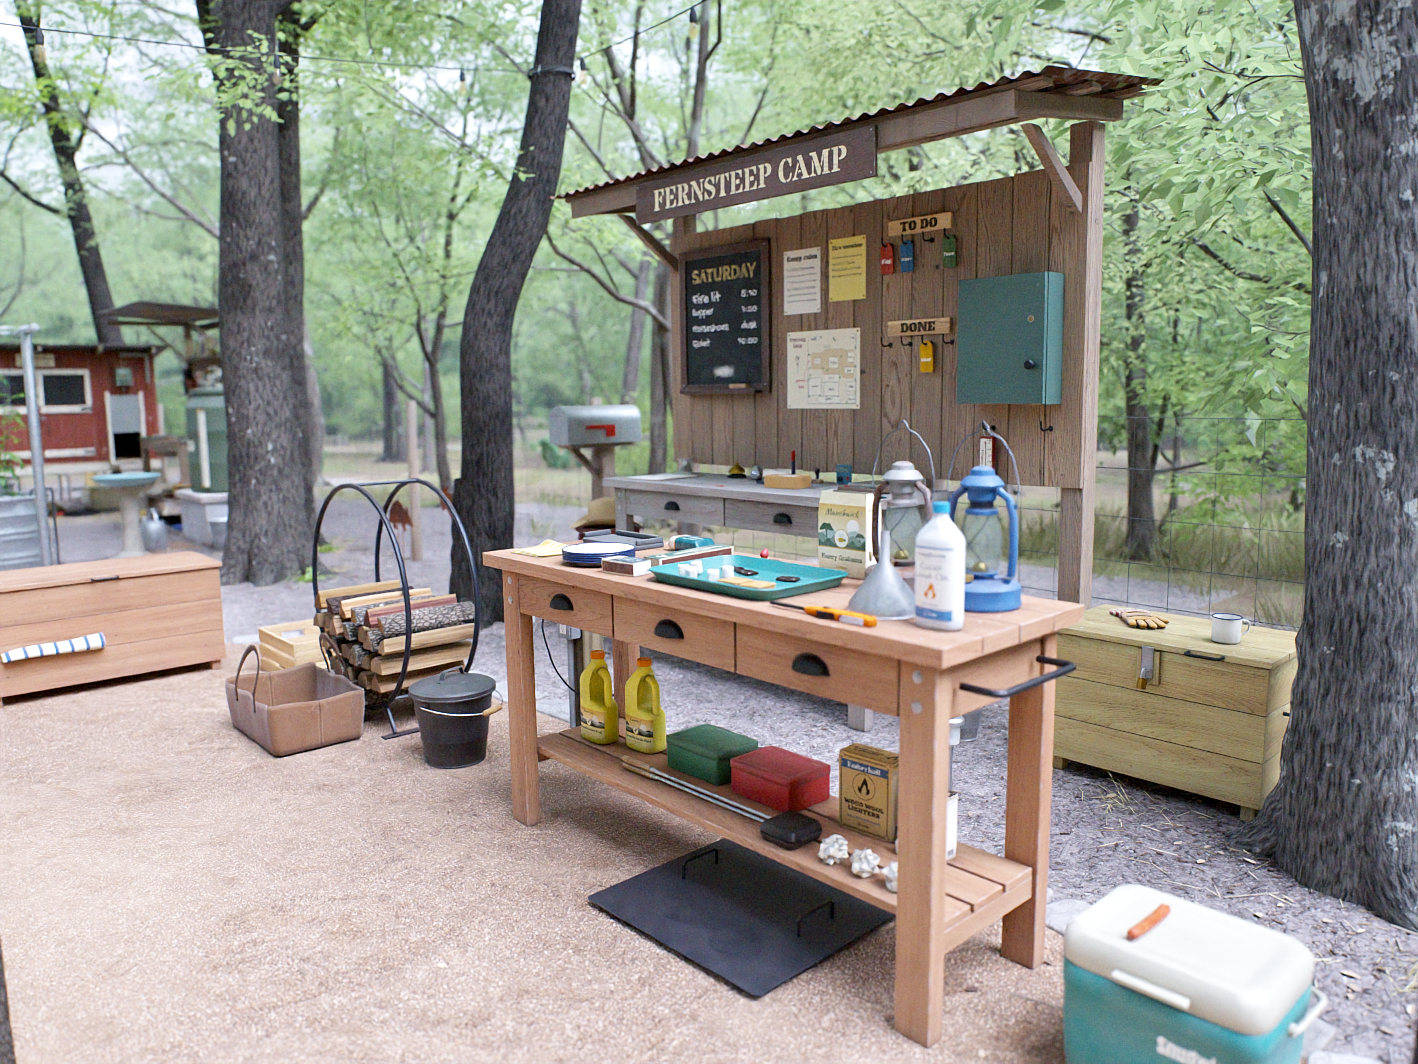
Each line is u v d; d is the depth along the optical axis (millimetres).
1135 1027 1719
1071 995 1808
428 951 2326
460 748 3470
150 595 4547
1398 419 2332
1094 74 3122
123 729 3921
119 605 4463
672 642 2410
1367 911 2417
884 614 2015
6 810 3135
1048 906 2473
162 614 4588
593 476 5523
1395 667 2379
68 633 4334
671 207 4193
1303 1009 1692
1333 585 2473
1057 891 2567
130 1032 2018
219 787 3325
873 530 2356
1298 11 2437
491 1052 1960
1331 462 2472
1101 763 3259
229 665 4866
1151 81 3387
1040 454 3711
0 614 4156
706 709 4112
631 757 2794
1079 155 3505
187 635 4669
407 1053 1957
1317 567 2522
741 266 4733
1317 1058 1871
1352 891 2463
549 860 2785
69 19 11778
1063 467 3649
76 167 12381
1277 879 2598
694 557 2710
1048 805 2187
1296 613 5376
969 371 3749
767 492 4007
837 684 2034
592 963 2272
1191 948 1732
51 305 26719
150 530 8590
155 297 17703
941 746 1883
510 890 2616
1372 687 2407
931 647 1806
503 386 5691
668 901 2507
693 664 4799
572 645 3502
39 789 3308
